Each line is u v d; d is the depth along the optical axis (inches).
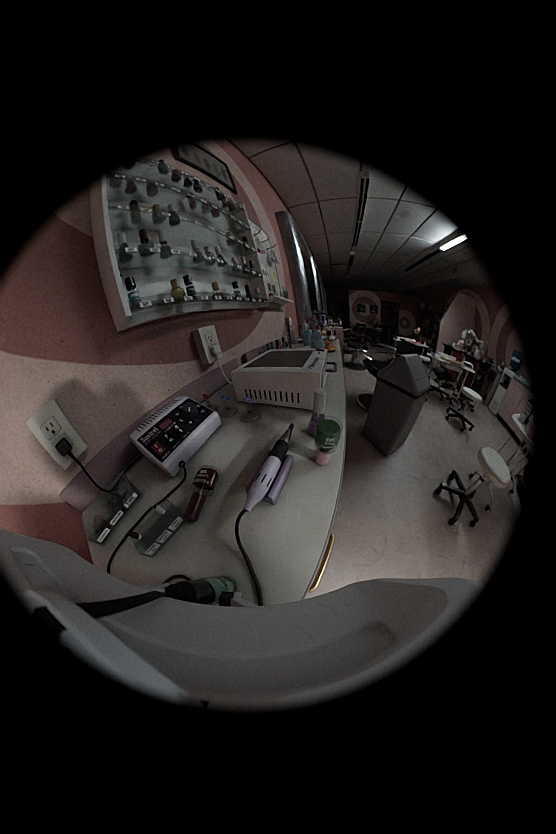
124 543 5.20
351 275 125.79
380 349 148.44
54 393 5.12
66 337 4.82
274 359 14.15
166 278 9.49
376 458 37.95
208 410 11.72
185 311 12.89
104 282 5.06
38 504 3.45
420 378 21.76
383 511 25.10
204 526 6.06
